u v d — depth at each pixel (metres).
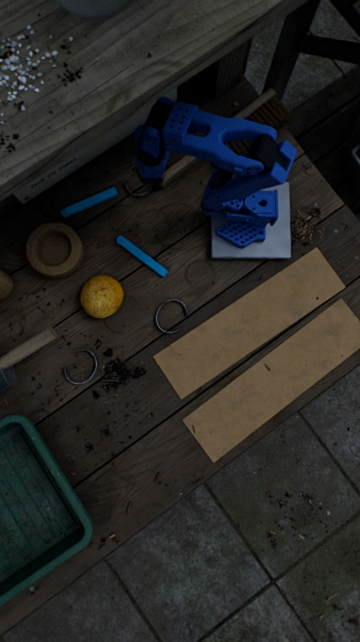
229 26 0.317
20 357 0.624
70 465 0.655
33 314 0.685
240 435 0.665
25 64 0.309
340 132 1.127
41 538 0.639
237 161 0.460
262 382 0.677
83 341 0.681
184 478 0.657
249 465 1.486
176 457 0.660
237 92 0.744
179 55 0.313
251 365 0.682
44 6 0.316
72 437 0.661
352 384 1.532
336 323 0.692
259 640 1.412
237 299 0.696
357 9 0.636
